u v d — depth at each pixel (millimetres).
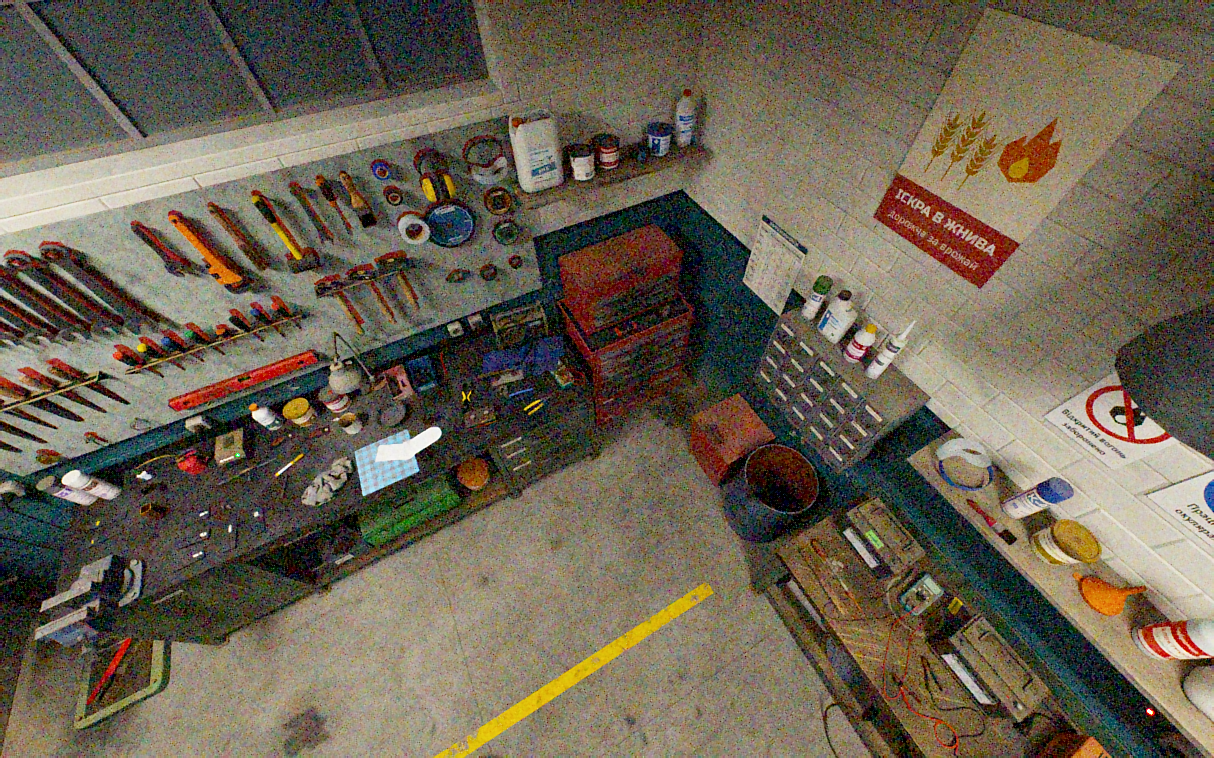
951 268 1385
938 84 1228
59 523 2133
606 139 1960
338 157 1582
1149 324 1040
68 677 2346
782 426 2593
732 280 2463
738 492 2526
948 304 1444
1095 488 1275
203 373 1912
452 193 1796
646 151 2024
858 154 1518
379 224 1823
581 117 1951
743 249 2271
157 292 1608
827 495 2465
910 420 1760
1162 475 1129
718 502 2905
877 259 1608
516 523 2826
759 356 2520
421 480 2233
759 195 2016
